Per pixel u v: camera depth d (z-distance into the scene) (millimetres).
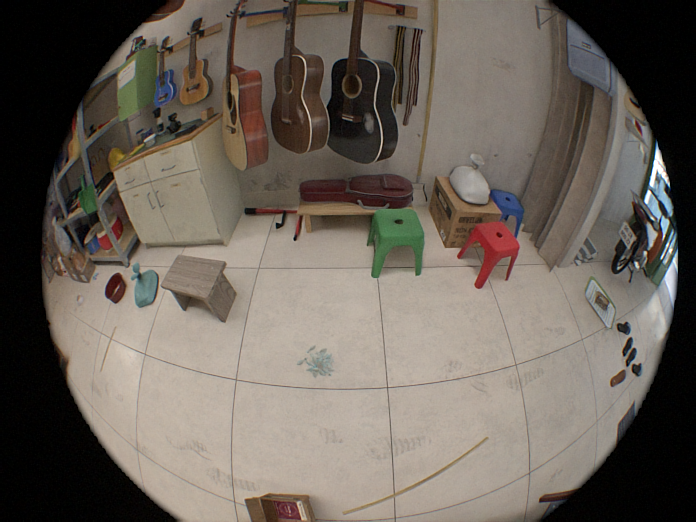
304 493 540
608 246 1545
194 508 305
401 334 1037
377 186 1344
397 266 1297
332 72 918
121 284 1014
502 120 1185
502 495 442
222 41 754
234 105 844
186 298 1045
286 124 1000
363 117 949
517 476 497
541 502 283
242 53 856
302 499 464
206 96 915
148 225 1158
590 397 653
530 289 1197
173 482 377
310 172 1471
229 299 1075
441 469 607
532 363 891
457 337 1021
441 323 1072
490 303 1141
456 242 1369
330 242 1403
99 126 637
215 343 948
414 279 1242
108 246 1080
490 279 1248
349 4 695
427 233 1481
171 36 553
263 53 887
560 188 1162
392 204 1333
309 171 1466
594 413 564
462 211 1215
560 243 1196
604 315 1005
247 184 1491
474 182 1195
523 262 1342
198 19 512
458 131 1278
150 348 853
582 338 931
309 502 498
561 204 1147
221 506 388
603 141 637
